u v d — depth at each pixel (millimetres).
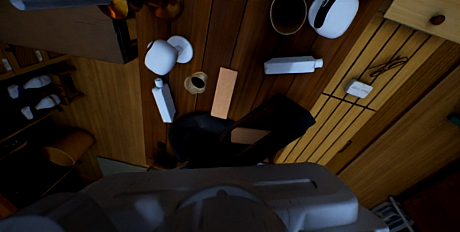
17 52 903
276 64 384
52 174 1900
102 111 1552
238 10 370
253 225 61
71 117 1629
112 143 1803
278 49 410
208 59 439
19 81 1357
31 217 52
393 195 1929
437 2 487
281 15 364
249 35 397
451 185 1514
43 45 463
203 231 56
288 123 162
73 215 59
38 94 1296
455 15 501
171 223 67
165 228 66
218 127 560
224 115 491
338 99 809
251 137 218
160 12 371
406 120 1344
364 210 117
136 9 280
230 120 542
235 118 543
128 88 1383
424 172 1670
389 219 2163
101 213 67
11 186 1533
